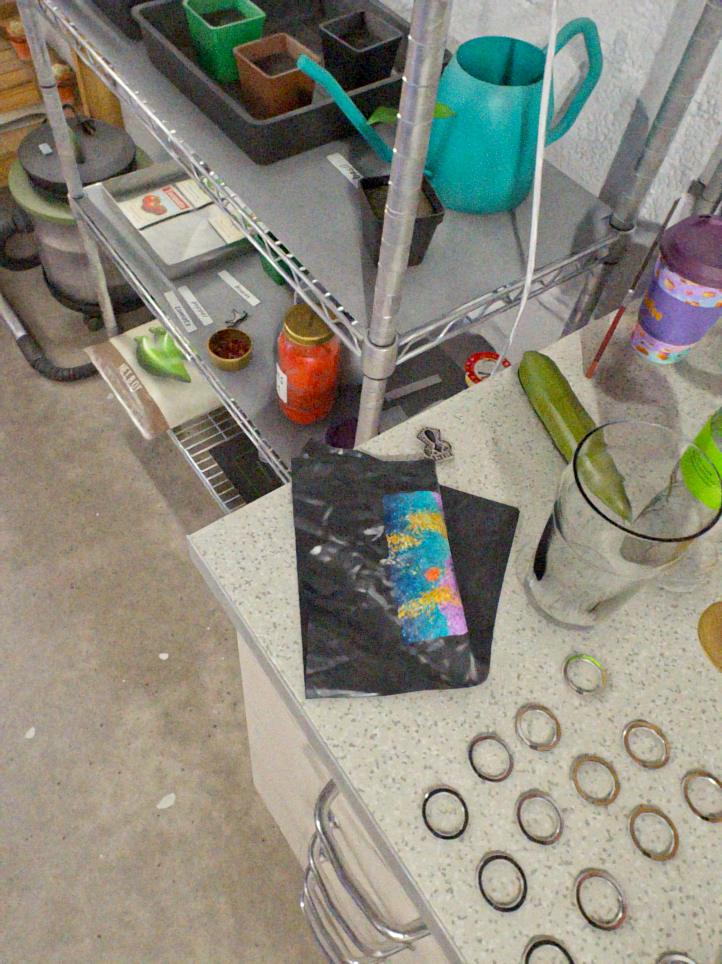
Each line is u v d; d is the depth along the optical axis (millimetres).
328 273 754
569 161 899
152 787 1319
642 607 564
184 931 1205
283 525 586
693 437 661
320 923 845
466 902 448
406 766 489
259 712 840
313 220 800
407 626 533
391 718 505
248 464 1543
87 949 1186
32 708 1384
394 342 706
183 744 1362
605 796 486
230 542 574
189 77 872
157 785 1321
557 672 531
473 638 538
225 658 1456
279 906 1230
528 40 873
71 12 1012
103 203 1396
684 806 486
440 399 1173
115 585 1530
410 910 623
